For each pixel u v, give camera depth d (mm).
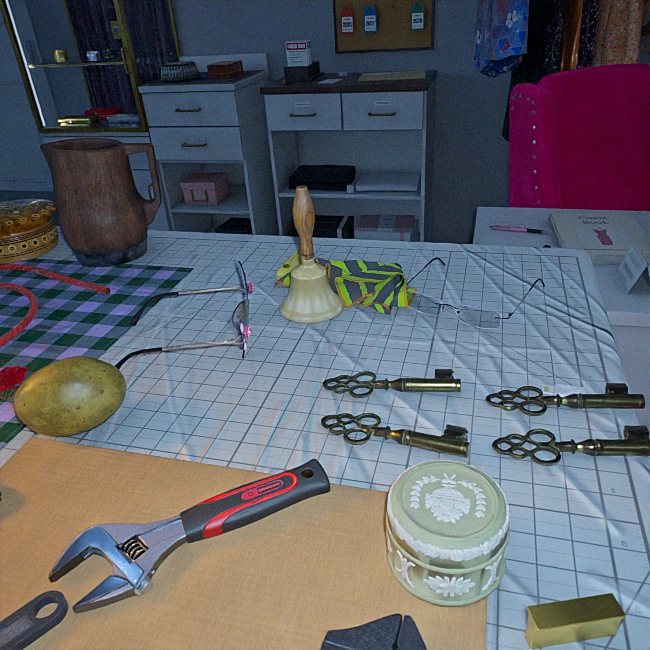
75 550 412
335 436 525
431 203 3009
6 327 740
